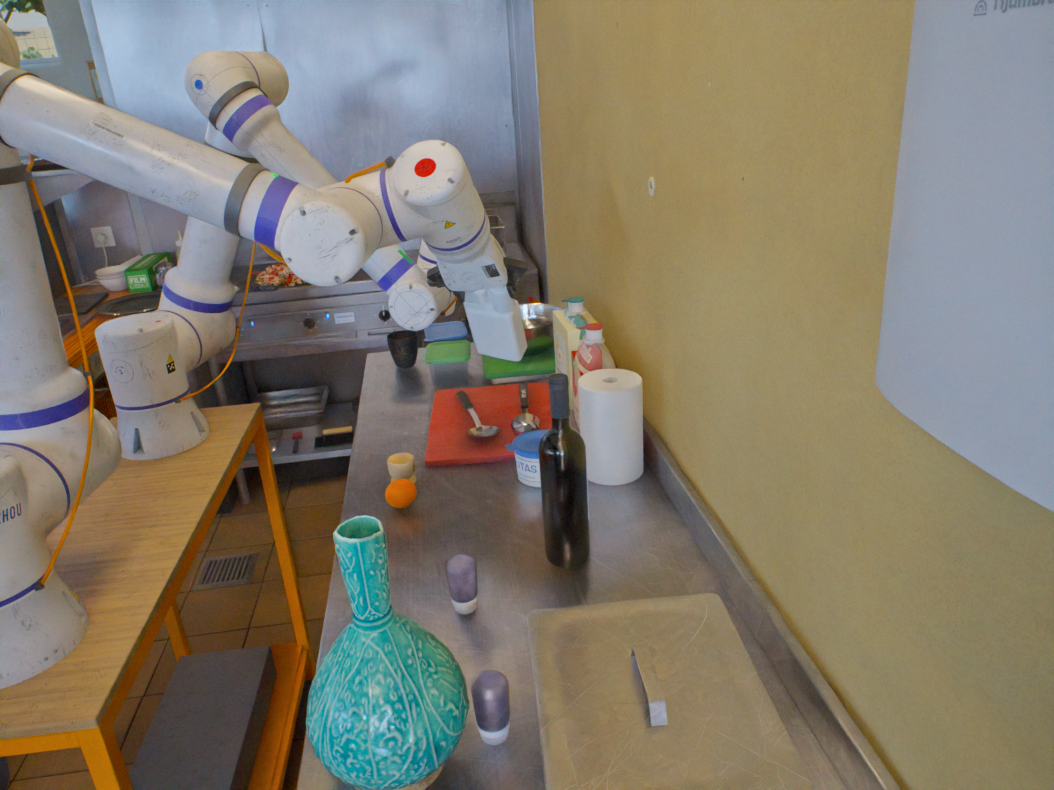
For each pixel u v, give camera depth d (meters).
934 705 0.740
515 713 1.017
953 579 0.689
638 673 0.951
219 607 2.680
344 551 0.821
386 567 0.853
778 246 0.963
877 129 0.728
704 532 1.291
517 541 1.387
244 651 2.079
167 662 2.438
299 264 0.919
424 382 2.141
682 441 1.455
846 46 0.764
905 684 0.786
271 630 2.547
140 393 1.690
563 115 2.270
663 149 1.374
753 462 1.120
